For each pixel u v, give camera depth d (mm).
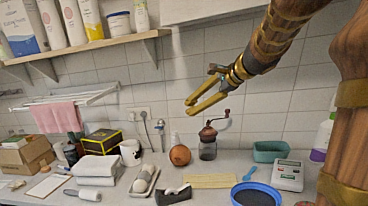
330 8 779
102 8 1016
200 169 1078
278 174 879
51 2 947
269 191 843
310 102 962
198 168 1089
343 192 126
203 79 1047
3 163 1309
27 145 1253
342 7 768
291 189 828
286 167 901
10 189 1215
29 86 1401
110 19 886
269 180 919
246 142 1158
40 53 989
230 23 893
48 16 966
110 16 871
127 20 894
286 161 929
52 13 962
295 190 822
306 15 297
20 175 1350
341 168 128
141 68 1111
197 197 899
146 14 845
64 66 1241
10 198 1132
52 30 995
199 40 961
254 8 644
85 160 1123
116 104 1275
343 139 130
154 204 905
